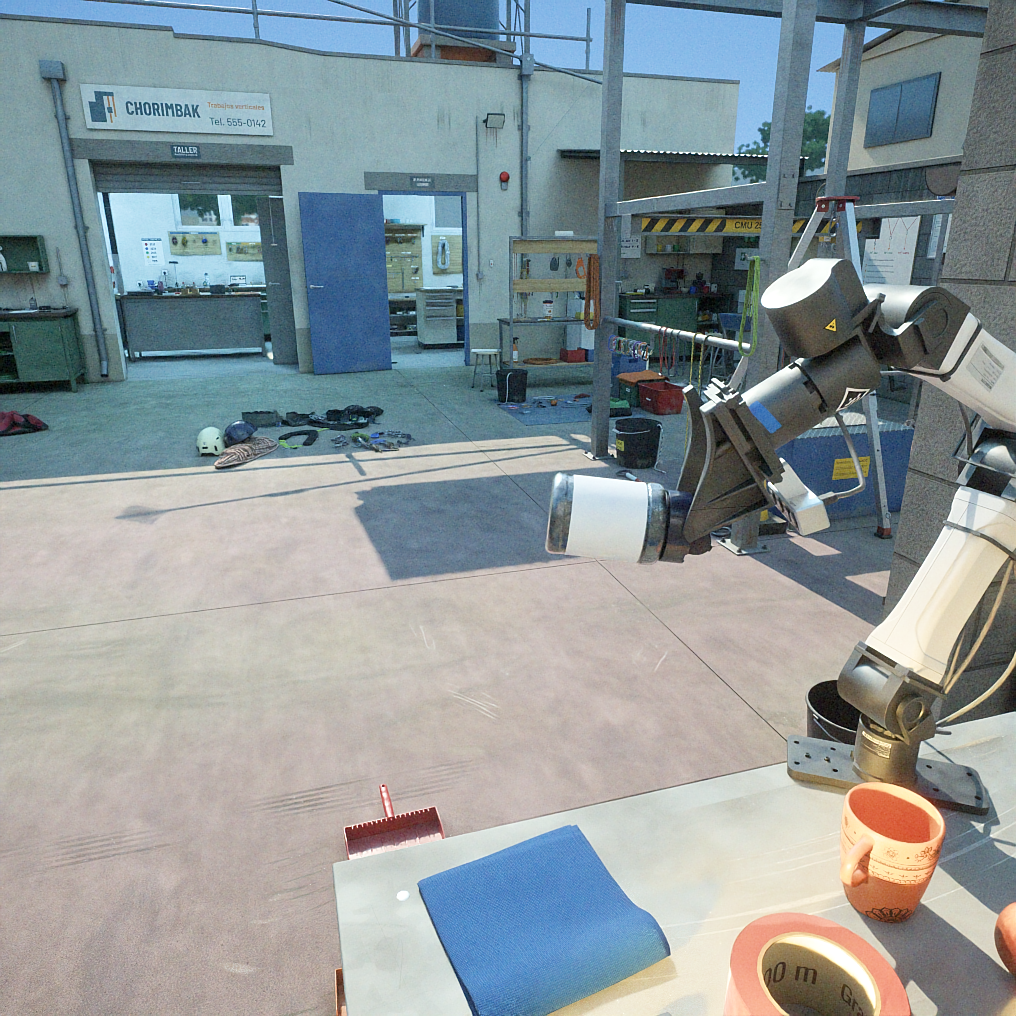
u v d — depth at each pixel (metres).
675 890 0.695
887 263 7.581
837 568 3.641
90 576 3.563
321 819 2.039
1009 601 1.597
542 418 6.888
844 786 0.823
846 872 0.624
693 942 0.643
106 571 3.618
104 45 7.867
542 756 2.292
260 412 6.808
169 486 4.921
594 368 5.425
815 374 0.626
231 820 2.036
